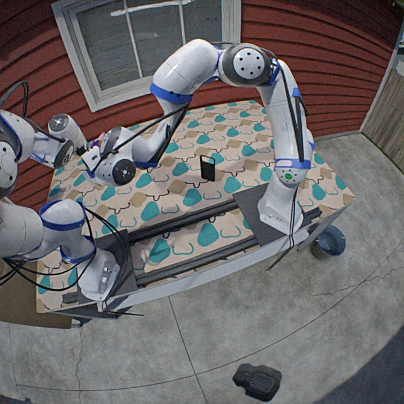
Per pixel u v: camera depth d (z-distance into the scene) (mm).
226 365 1107
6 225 206
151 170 1070
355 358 935
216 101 1556
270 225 766
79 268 565
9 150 168
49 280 708
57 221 397
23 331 1173
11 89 188
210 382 1033
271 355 1114
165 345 1222
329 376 907
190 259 715
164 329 1299
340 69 1490
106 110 1272
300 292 1377
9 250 219
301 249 1525
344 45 1210
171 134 484
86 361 1102
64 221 408
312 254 1552
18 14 382
